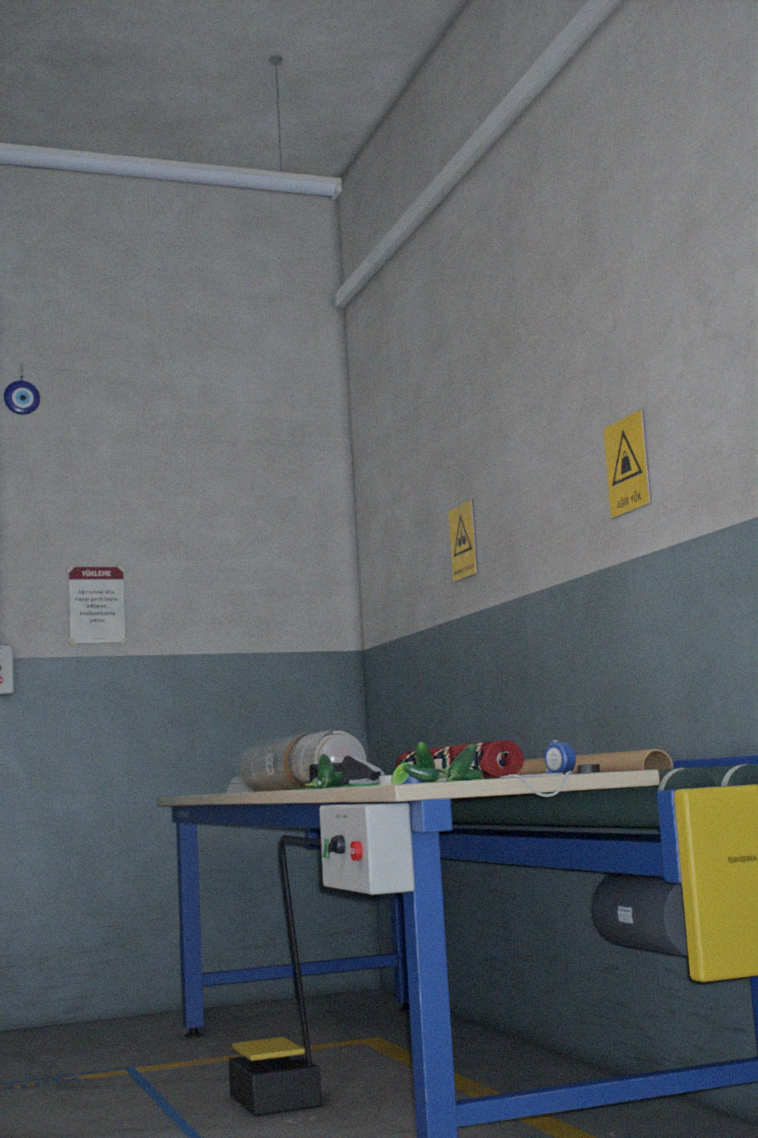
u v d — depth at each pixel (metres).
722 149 3.171
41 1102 3.673
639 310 3.521
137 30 4.633
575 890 3.850
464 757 2.678
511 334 4.244
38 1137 3.291
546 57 3.931
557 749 2.843
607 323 3.678
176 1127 3.312
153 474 5.403
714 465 3.202
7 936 4.931
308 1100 3.426
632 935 2.959
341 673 5.531
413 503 5.035
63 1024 4.934
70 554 5.239
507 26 4.271
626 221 3.583
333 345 5.763
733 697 3.130
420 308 4.969
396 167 5.203
